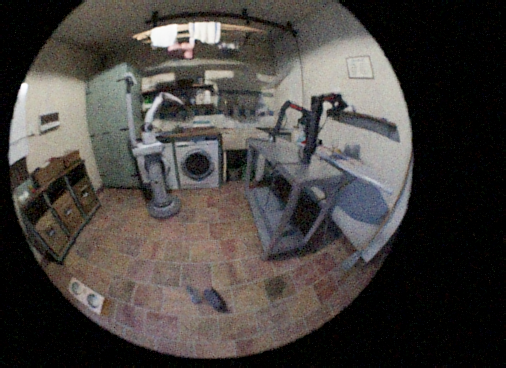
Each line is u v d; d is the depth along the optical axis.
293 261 0.731
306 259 0.697
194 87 1.891
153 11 0.748
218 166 1.980
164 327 0.241
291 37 1.107
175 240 1.099
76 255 0.537
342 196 0.831
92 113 1.394
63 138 0.941
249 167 1.549
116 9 0.426
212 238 1.134
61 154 0.912
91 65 1.168
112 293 0.382
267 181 2.108
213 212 1.505
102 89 1.291
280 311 0.319
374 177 0.346
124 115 1.490
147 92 1.771
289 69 1.489
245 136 1.779
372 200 0.420
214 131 1.697
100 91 1.295
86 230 0.928
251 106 2.150
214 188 2.012
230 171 2.117
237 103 2.055
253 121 2.241
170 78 1.879
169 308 0.423
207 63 1.829
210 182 1.974
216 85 1.987
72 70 0.785
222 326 0.293
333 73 0.731
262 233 0.985
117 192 1.830
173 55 1.225
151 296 0.495
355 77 0.462
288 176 0.625
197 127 1.903
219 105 2.117
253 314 0.362
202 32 0.849
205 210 1.543
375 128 0.403
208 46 1.701
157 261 0.841
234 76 1.940
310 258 0.688
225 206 1.602
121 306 0.300
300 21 0.738
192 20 1.130
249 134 1.772
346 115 0.739
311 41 0.801
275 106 2.163
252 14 0.922
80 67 0.929
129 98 0.960
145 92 1.738
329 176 0.515
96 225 1.065
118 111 1.456
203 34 0.851
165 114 2.093
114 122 1.503
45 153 0.609
